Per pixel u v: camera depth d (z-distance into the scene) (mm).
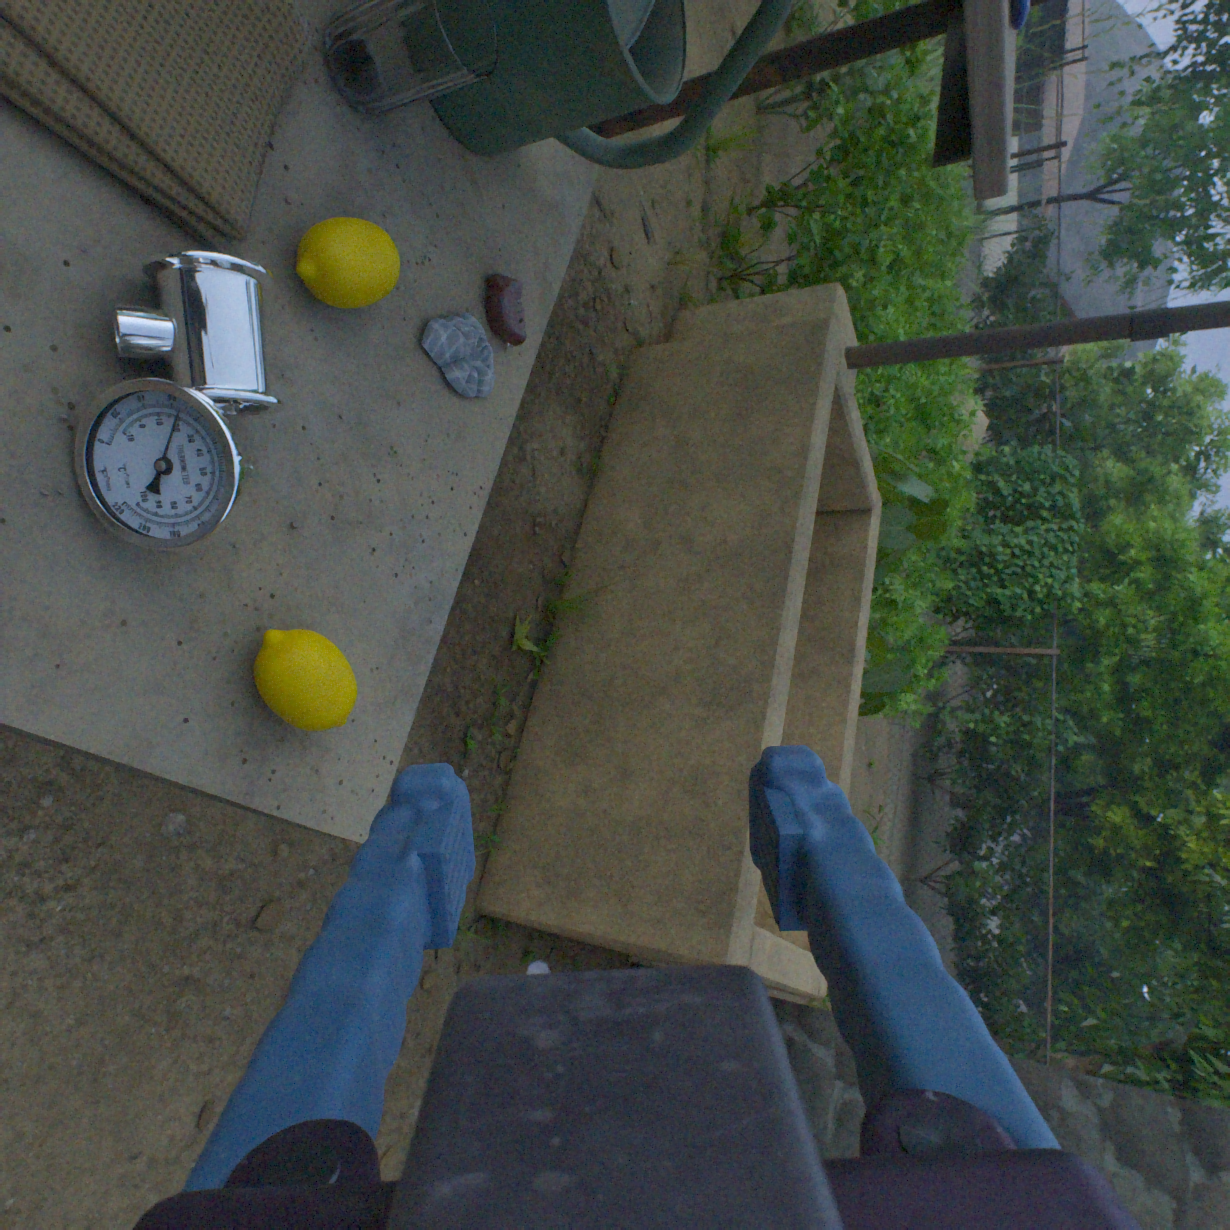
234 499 393
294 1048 119
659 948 1746
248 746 490
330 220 493
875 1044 119
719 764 1877
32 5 356
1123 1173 2020
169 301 404
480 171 676
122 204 415
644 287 2762
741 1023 71
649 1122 61
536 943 2254
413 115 603
